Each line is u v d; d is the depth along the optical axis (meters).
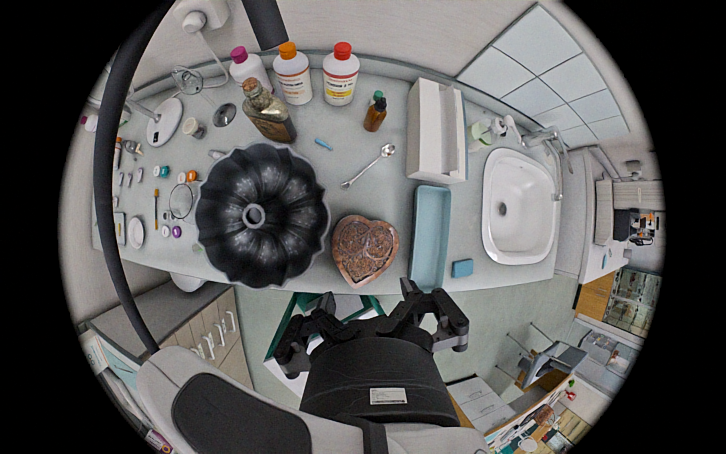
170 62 0.221
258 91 0.208
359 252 0.383
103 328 0.223
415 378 0.064
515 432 0.694
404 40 0.283
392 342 0.085
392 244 0.392
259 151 0.322
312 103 0.392
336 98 0.365
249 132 0.376
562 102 0.276
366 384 0.060
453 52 0.288
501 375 1.571
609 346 1.319
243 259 0.371
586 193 0.438
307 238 0.403
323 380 0.068
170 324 0.475
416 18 0.217
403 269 0.451
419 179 0.441
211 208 0.329
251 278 0.335
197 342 0.585
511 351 1.544
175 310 0.575
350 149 0.414
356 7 0.204
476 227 0.473
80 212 0.205
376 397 0.053
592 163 0.404
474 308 1.380
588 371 1.235
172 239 0.361
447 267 0.468
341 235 0.374
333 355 0.082
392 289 0.451
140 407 0.209
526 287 1.477
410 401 0.051
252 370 1.157
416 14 0.206
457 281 0.476
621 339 0.765
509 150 0.474
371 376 0.064
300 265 0.364
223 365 0.758
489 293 1.393
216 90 0.347
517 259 0.503
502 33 0.183
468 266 0.462
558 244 0.584
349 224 0.377
